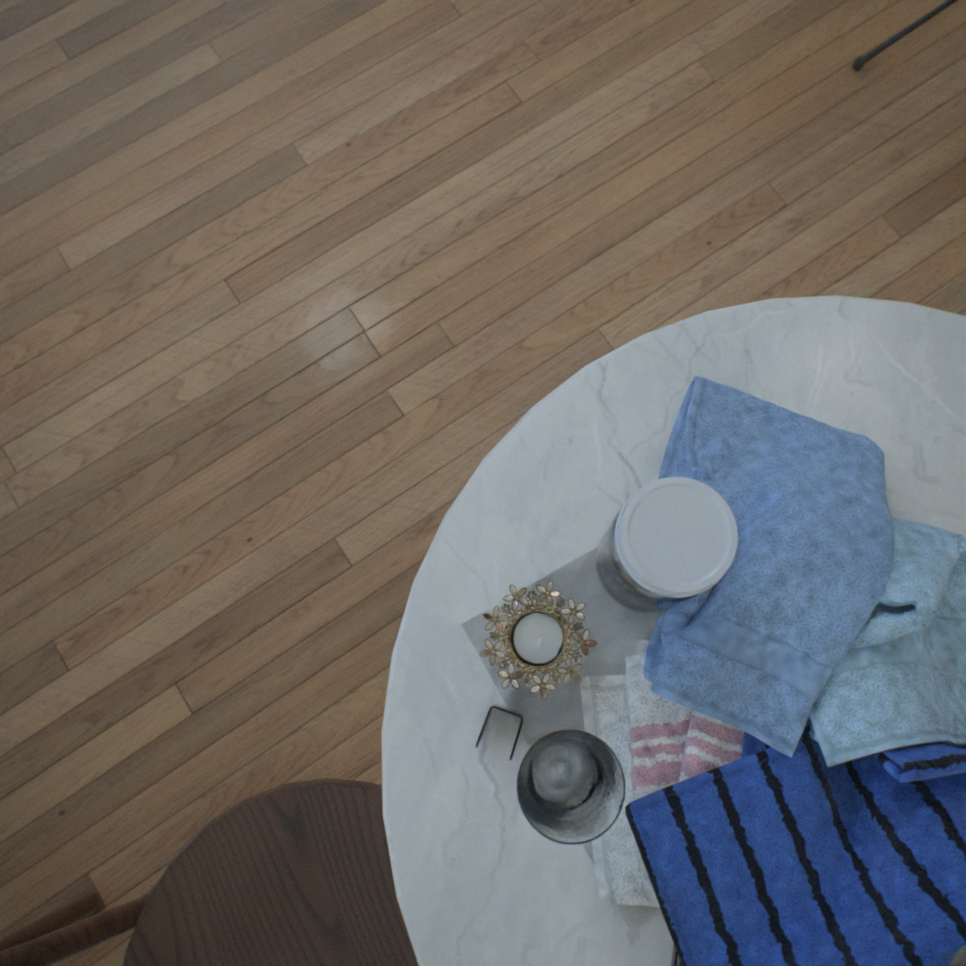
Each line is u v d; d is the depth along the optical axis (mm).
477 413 1450
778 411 650
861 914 524
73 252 1519
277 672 1345
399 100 1598
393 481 1421
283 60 1617
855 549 563
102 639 1357
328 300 1499
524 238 1530
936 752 531
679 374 670
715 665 555
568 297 1502
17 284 1504
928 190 1557
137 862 1278
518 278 1511
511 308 1497
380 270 1513
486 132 1582
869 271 1517
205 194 1548
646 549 507
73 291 1501
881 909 517
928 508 645
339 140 1577
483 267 1516
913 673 567
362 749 1318
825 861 546
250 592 1376
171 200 1545
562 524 641
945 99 1603
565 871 583
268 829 861
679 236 1532
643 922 575
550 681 613
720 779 561
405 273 1512
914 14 1649
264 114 1589
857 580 556
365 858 857
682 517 512
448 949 571
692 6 1651
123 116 1586
